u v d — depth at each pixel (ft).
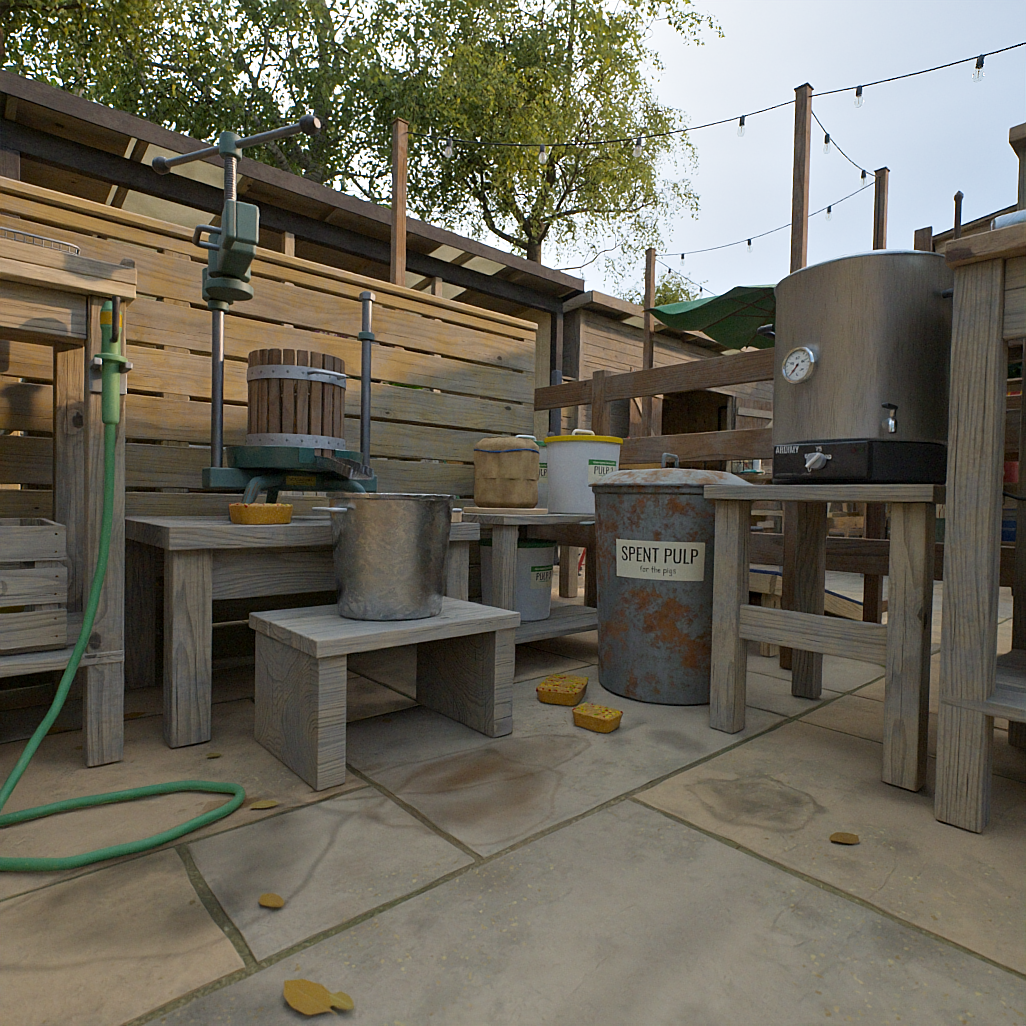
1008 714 2.992
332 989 2.046
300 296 6.372
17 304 3.374
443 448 7.581
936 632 8.170
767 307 19.171
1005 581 4.880
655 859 2.834
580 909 2.472
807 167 11.339
